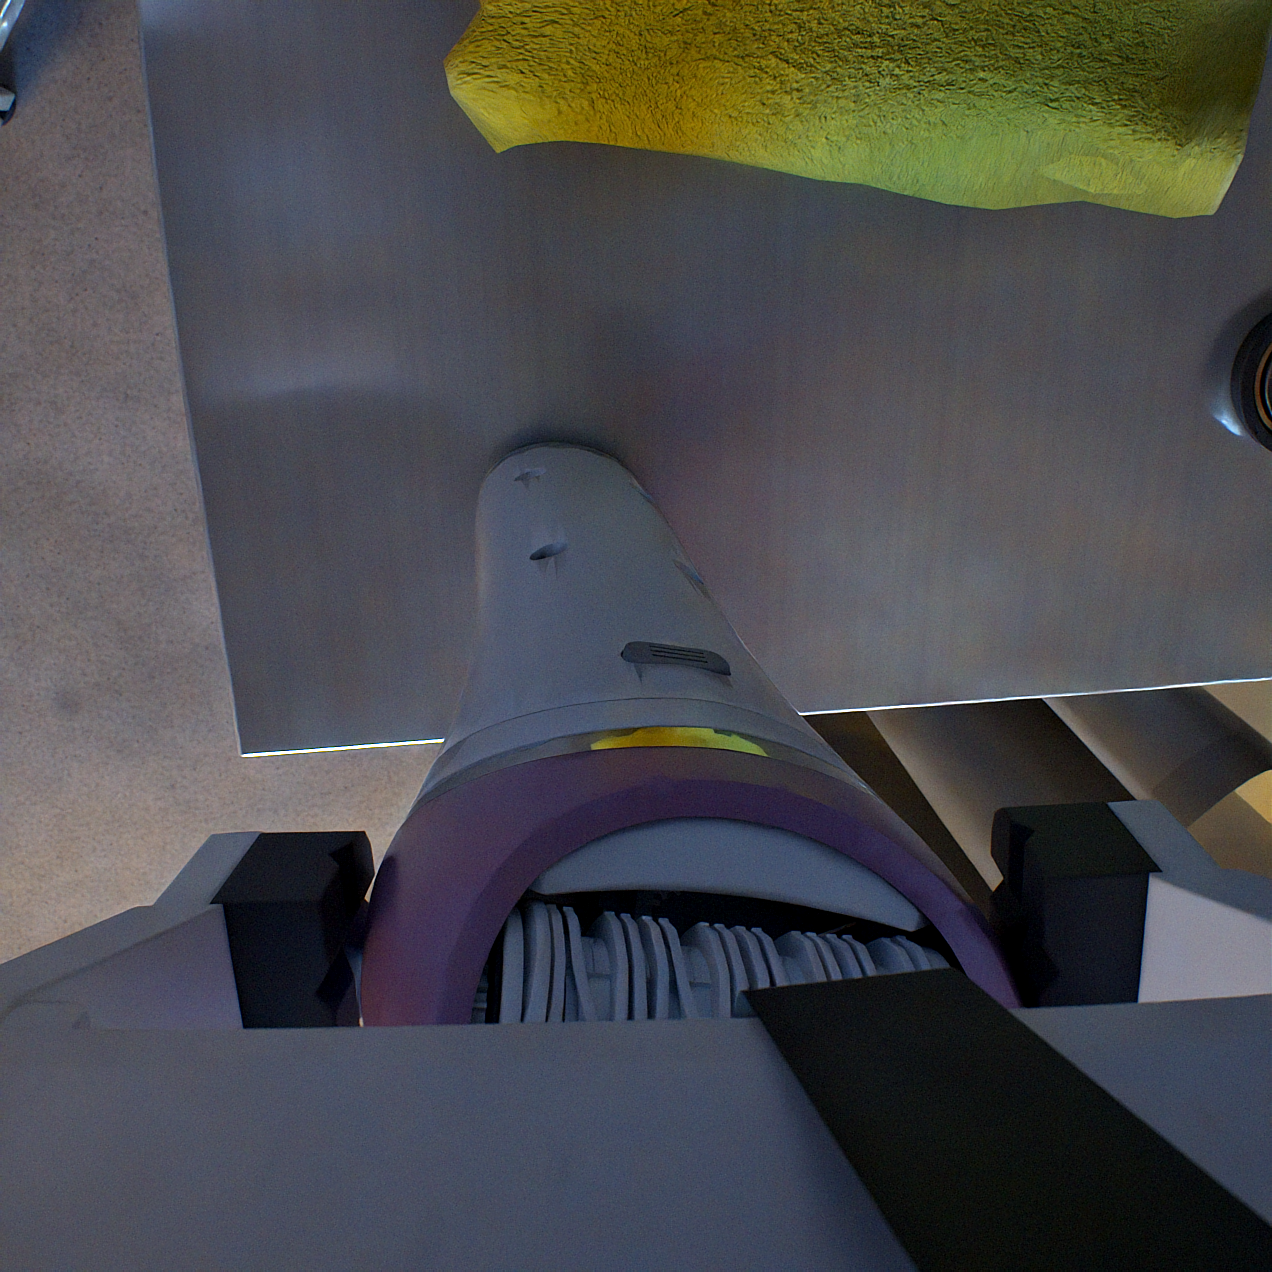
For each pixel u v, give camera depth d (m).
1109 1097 0.053
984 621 0.277
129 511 1.165
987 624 0.278
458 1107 0.061
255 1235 0.053
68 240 1.065
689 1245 0.051
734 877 0.106
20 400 1.113
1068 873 0.100
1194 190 0.214
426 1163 0.057
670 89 0.190
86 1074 0.065
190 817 1.296
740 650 0.155
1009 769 0.783
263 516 0.249
